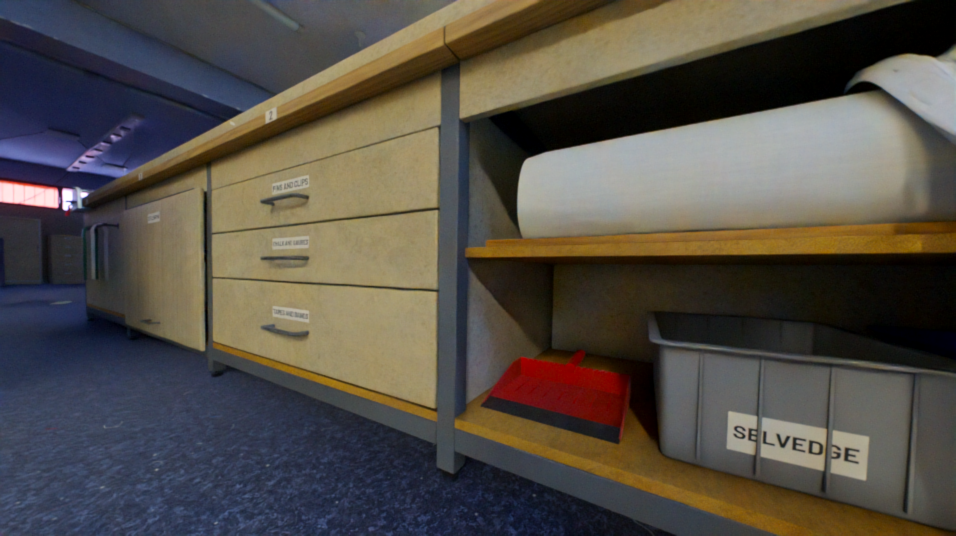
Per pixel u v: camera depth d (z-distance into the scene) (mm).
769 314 785
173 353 1402
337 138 720
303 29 2539
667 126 834
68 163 6088
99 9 2403
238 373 1151
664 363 444
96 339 1644
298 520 486
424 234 590
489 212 681
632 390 706
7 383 1025
